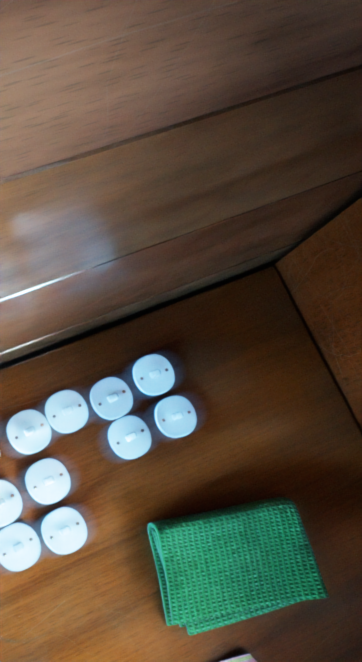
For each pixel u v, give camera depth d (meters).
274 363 0.359
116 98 0.129
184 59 0.125
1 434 0.332
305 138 0.197
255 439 0.348
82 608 0.316
